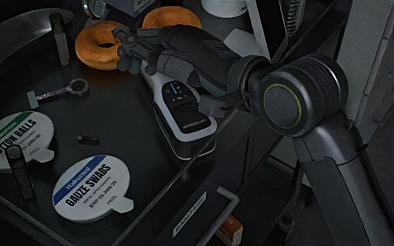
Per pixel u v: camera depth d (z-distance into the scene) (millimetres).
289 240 1774
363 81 1402
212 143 844
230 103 619
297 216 1831
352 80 1419
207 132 823
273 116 611
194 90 873
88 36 962
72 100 917
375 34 1298
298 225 1811
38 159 810
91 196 781
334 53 1166
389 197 1902
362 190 608
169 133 845
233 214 1465
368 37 1313
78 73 956
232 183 969
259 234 1434
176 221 811
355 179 605
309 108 579
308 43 1042
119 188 791
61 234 765
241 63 648
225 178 922
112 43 999
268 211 1478
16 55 932
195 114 839
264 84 606
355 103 1461
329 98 599
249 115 922
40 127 850
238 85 641
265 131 996
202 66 669
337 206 616
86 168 808
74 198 777
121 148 863
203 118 835
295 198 1558
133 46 709
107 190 788
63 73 954
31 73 949
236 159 926
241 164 963
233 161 917
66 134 873
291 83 581
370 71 1376
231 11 1062
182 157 842
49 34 962
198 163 855
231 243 1377
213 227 866
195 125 826
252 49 983
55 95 914
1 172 818
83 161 815
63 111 902
